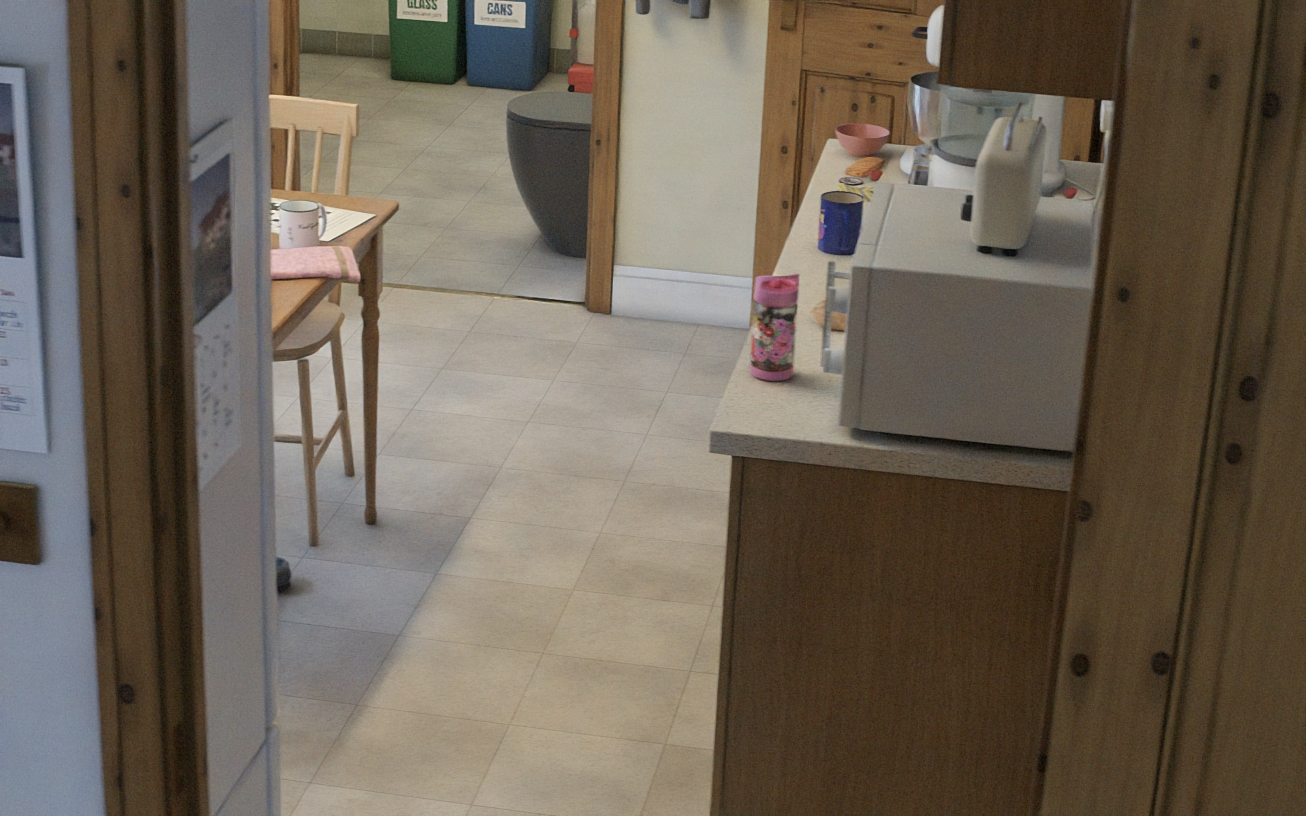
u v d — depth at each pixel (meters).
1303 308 1.973
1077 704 2.155
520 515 5.450
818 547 3.599
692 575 5.193
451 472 5.664
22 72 2.166
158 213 2.230
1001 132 3.588
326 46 9.596
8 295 2.259
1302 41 1.908
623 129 6.590
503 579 5.132
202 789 2.496
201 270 2.732
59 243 2.240
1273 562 2.056
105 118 2.170
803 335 3.962
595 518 5.453
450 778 4.340
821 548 3.599
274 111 5.360
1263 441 2.023
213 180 2.741
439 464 5.706
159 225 2.236
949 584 3.583
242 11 2.804
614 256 6.727
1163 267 1.994
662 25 6.467
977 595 3.582
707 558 5.278
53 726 2.437
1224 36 1.913
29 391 2.295
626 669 4.770
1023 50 3.279
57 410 2.305
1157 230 1.985
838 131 5.050
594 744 4.482
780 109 6.296
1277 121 1.936
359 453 5.747
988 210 3.492
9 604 2.394
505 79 9.165
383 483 5.585
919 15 6.083
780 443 3.538
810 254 4.379
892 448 3.515
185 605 2.406
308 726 4.495
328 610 4.954
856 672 3.662
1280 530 2.044
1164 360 2.021
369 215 5.015
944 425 3.515
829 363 3.568
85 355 2.256
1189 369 2.017
